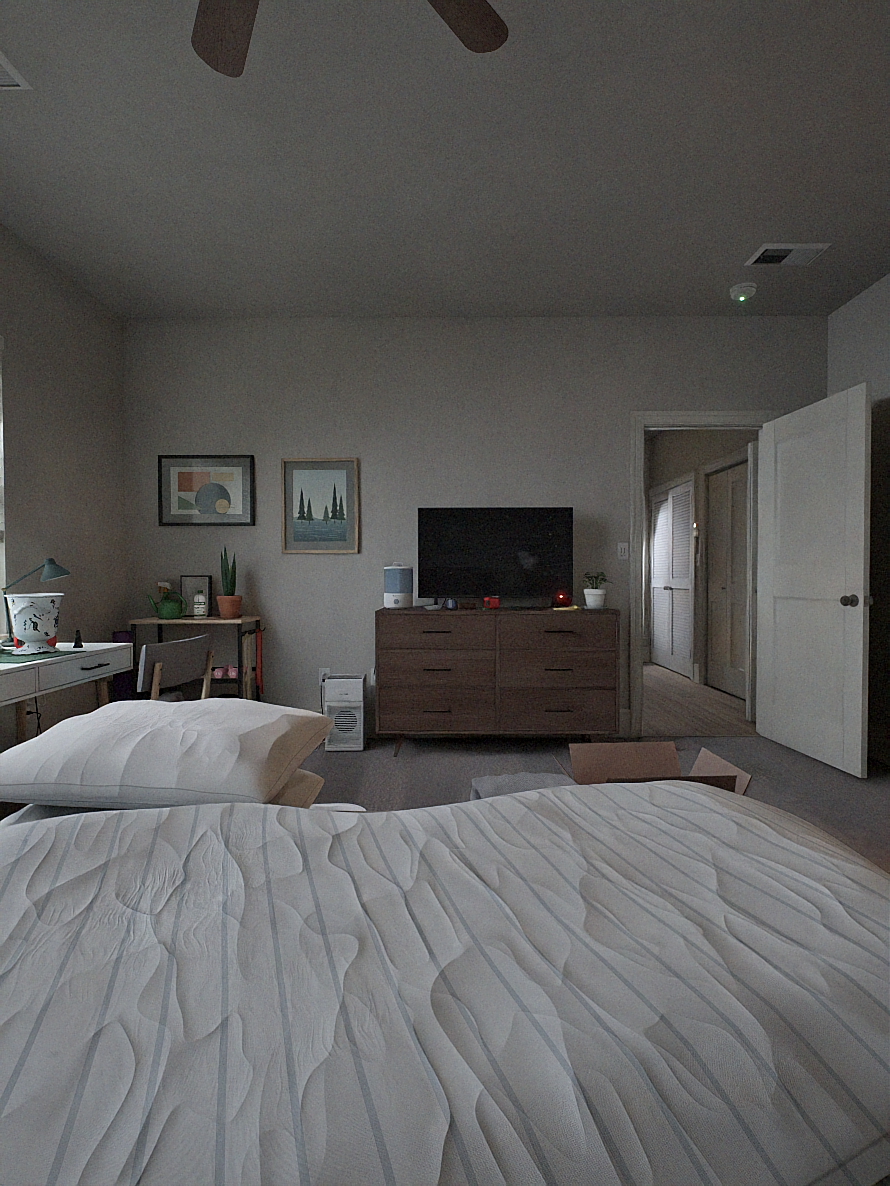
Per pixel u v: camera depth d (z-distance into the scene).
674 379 3.673
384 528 3.698
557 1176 0.327
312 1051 0.398
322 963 0.496
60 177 2.382
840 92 1.971
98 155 2.259
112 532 3.566
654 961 0.490
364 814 0.810
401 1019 0.429
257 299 3.433
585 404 3.678
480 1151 0.333
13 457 2.762
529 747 3.493
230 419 3.688
